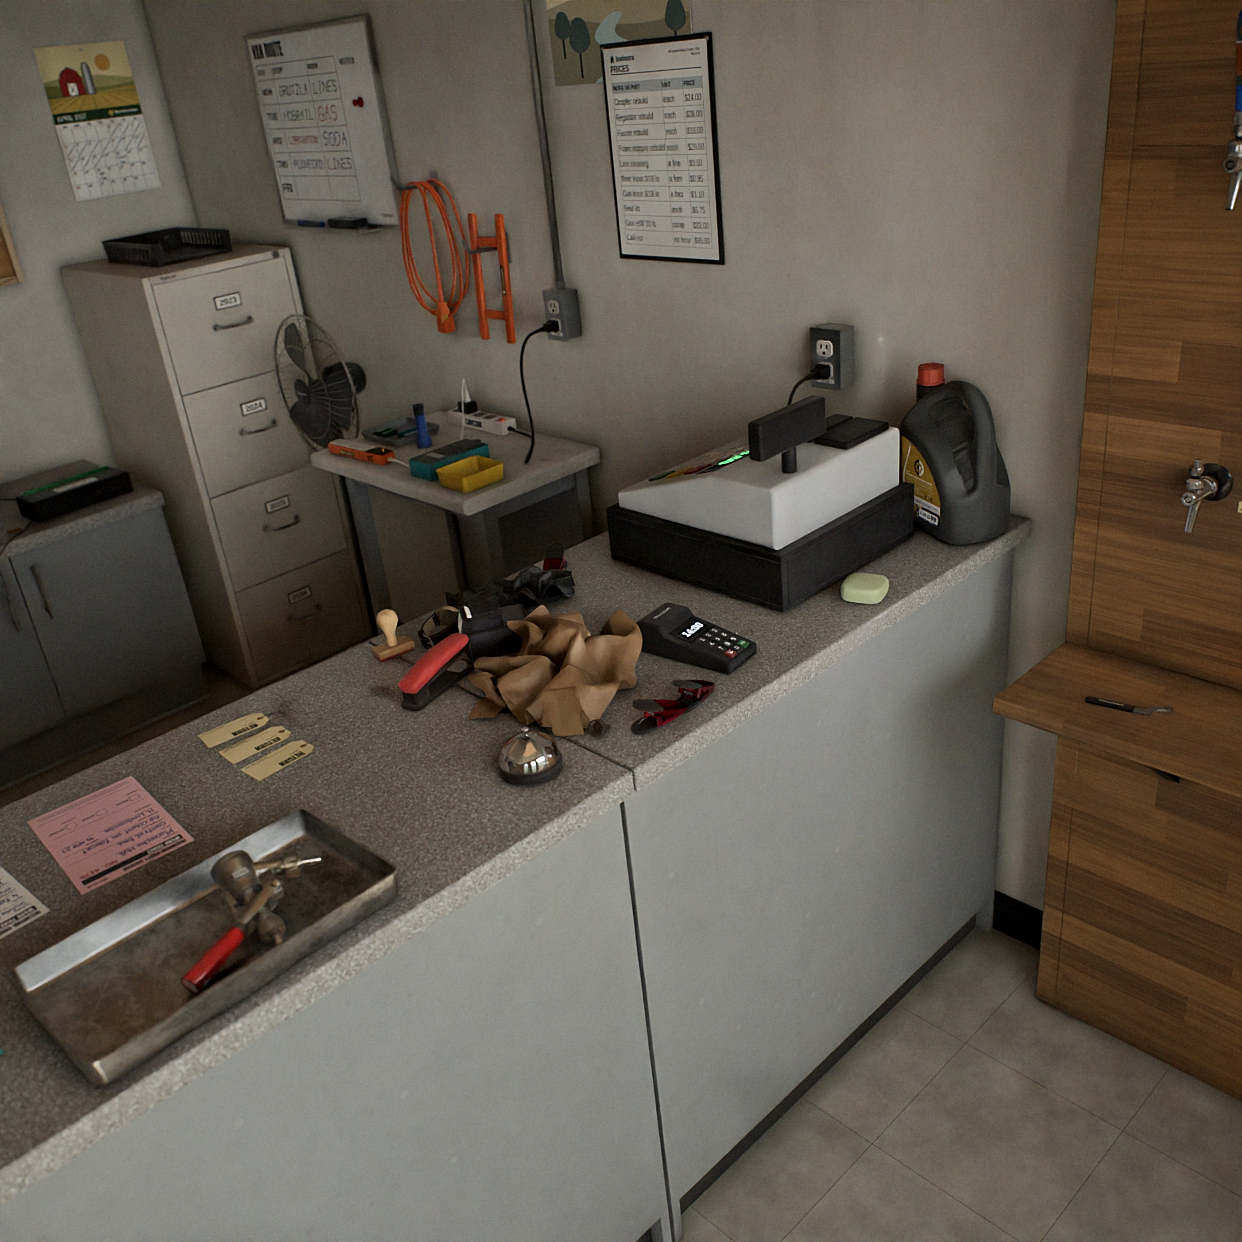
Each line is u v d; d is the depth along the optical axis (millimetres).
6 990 1245
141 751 1667
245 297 3489
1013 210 1890
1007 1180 1981
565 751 1550
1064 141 1791
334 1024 1297
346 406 3198
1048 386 1961
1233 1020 2017
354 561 3997
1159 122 1565
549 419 2968
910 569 1937
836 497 1886
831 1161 2049
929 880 2240
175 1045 1148
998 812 2378
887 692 1942
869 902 2095
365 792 1513
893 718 1979
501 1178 1574
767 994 1932
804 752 1815
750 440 1757
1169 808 1950
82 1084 1115
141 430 3706
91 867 1427
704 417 2569
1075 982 2243
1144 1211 1905
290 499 3768
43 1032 1183
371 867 1342
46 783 3467
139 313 3368
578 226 2628
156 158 3808
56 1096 1105
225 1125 1230
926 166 1970
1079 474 1840
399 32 2819
